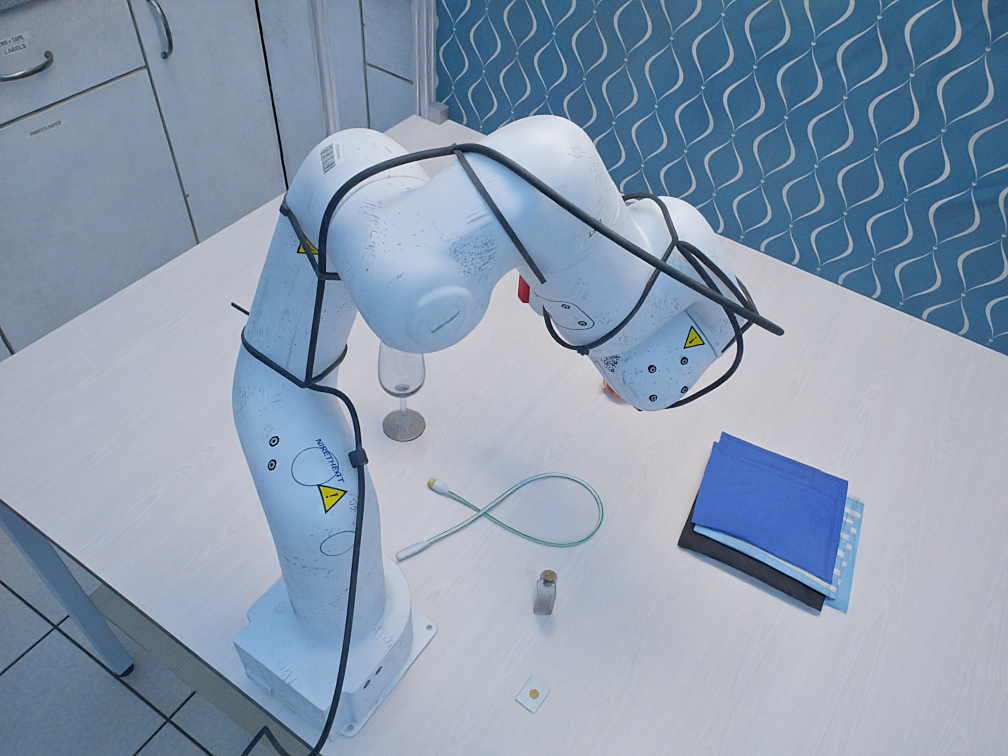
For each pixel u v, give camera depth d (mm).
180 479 852
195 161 1668
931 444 974
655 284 509
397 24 1449
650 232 508
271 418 563
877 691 755
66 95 1368
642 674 746
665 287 512
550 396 977
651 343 586
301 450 542
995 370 1074
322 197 465
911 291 1116
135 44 1433
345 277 445
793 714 733
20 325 1495
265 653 655
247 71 1677
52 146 1388
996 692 764
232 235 1139
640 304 506
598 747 699
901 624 804
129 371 950
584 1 1129
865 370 1054
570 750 695
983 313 1078
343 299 563
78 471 849
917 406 1016
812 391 1019
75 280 1552
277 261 530
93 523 808
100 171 1489
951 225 1031
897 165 1024
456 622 767
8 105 1294
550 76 1235
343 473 538
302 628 658
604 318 505
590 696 728
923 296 1111
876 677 764
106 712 1359
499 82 1297
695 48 1079
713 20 1043
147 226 1639
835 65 993
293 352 575
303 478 529
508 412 954
